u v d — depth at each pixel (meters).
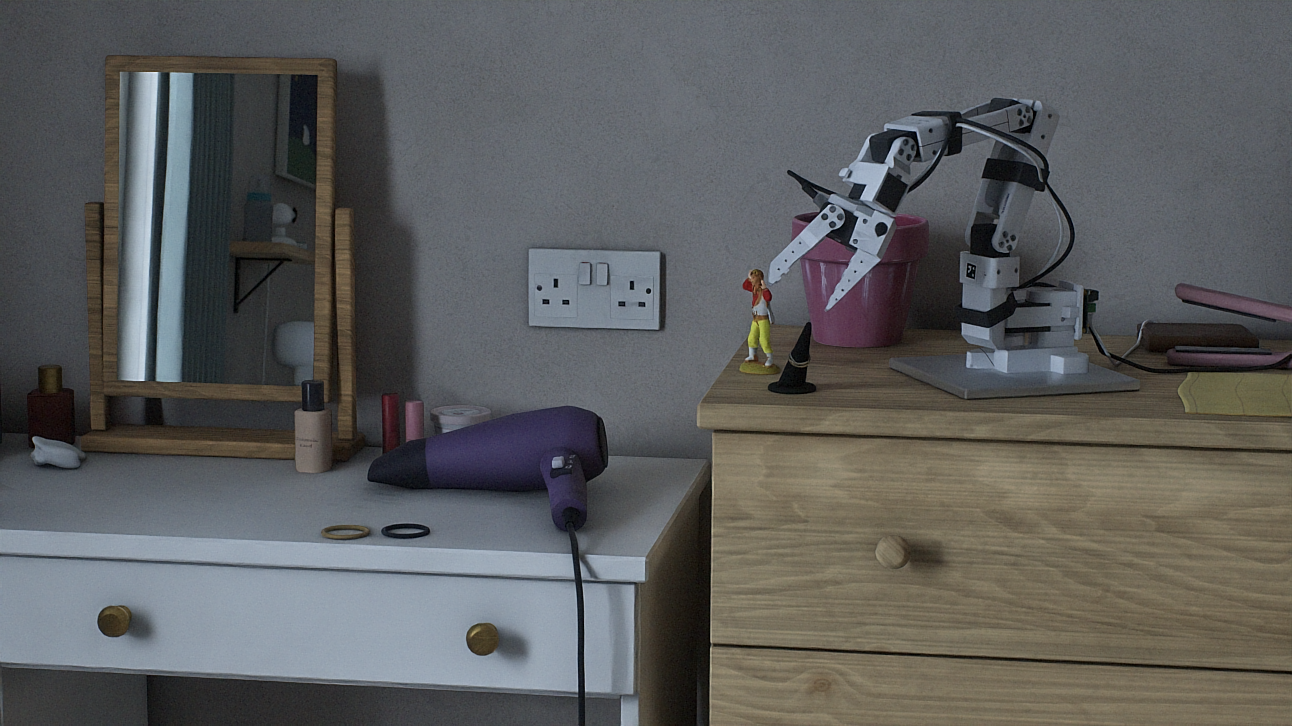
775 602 2.372
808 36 2.764
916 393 2.396
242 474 2.737
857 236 2.332
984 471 2.323
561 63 2.808
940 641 2.355
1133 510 2.309
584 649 2.428
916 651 2.360
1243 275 2.738
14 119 2.911
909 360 2.512
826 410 2.323
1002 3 2.728
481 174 2.842
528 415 2.644
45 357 2.954
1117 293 2.761
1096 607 2.328
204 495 2.637
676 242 2.823
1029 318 2.449
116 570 2.485
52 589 2.498
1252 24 2.694
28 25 2.891
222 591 2.472
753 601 2.375
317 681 2.495
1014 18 2.729
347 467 2.775
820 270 2.635
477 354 2.877
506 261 2.854
